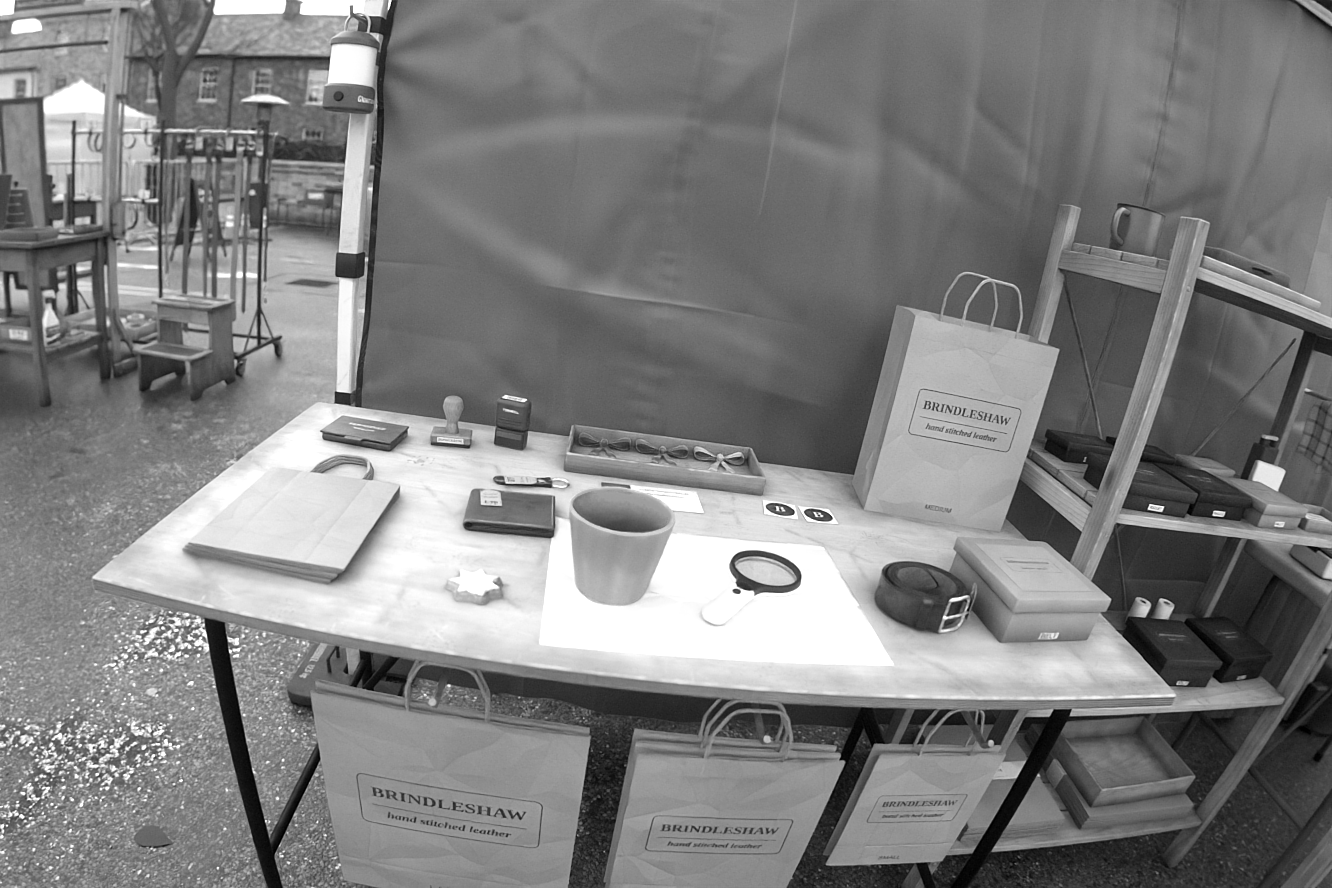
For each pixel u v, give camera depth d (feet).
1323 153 3.600
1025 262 3.960
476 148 3.689
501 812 2.537
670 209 3.853
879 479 3.403
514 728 2.366
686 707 5.101
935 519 3.449
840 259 3.940
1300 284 3.967
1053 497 3.250
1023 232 3.883
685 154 3.731
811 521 3.229
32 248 7.651
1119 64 3.481
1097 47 3.453
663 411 4.249
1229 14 3.323
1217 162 3.649
